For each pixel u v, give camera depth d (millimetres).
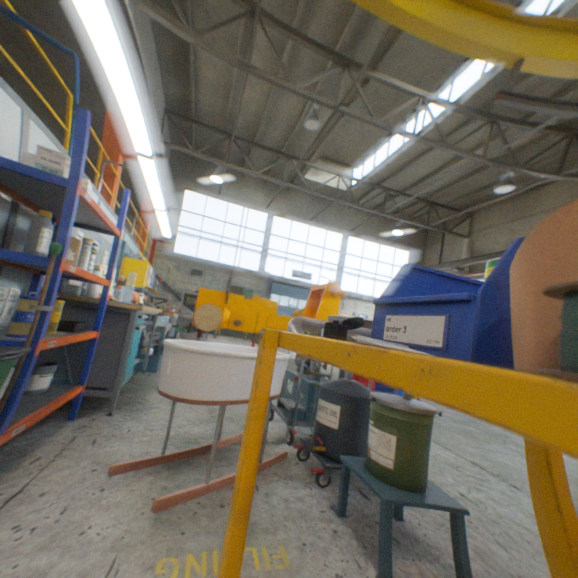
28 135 2200
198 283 18565
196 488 1579
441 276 469
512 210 17922
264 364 456
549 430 127
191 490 1555
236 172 19582
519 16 7207
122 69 1980
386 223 22666
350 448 1973
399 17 6556
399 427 1494
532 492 612
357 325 382
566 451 124
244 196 19657
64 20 7314
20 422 1688
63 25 7421
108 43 1857
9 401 1520
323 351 315
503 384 142
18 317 1642
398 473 1478
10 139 2072
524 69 7472
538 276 233
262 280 19733
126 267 4559
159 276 17022
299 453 2238
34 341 1546
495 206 18880
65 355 2412
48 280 1536
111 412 2591
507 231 17866
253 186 19862
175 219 18372
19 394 1535
